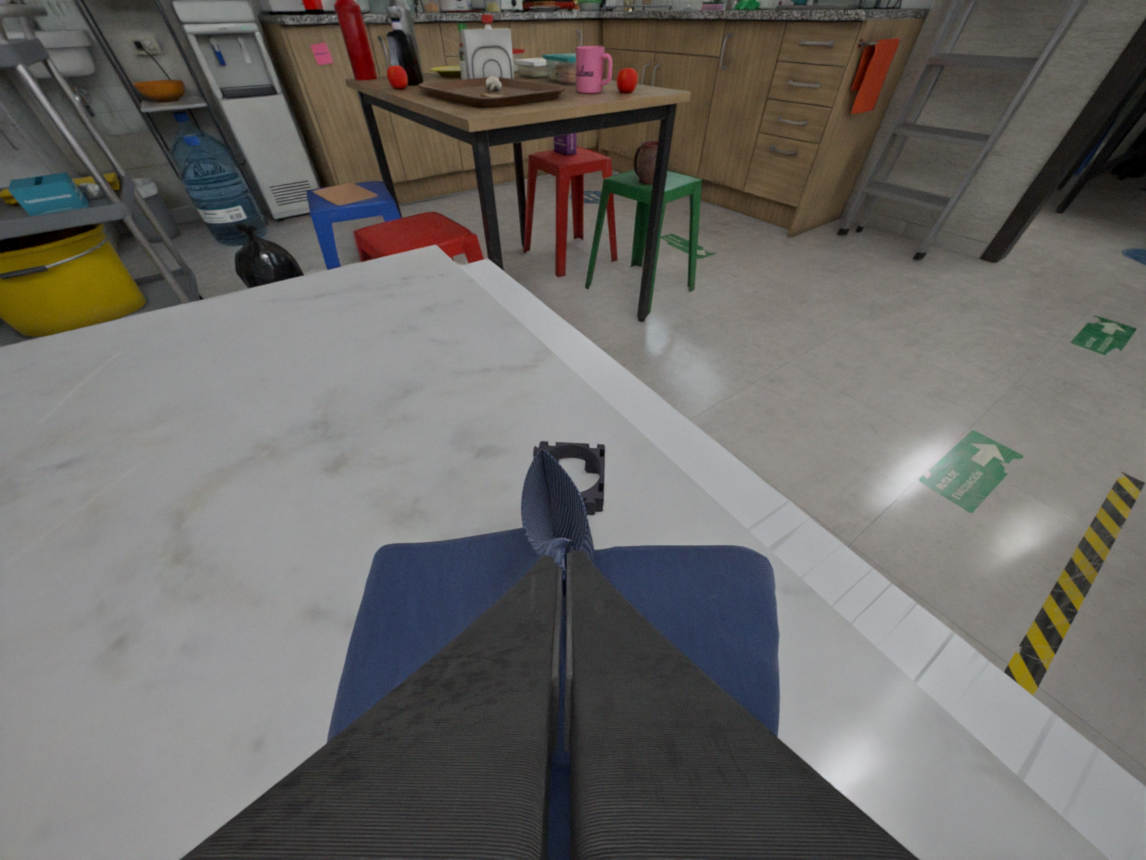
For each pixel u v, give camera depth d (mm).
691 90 2442
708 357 1538
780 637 149
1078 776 124
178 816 117
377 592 154
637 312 1703
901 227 2324
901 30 1874
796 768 52
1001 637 850
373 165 2492
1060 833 113
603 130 3113
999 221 2014
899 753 126
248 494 195
